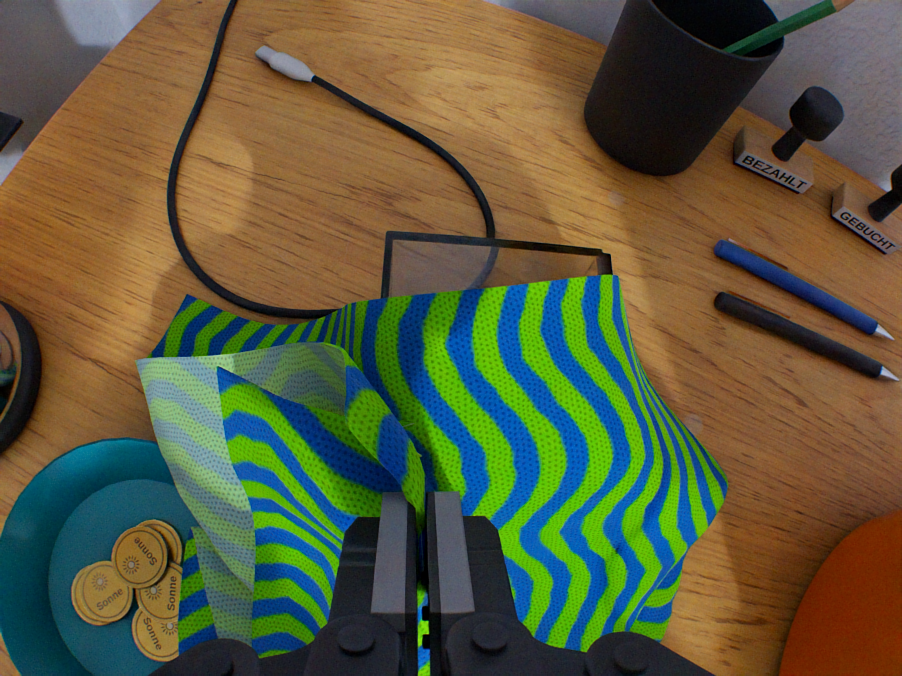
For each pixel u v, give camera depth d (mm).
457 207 278
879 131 317
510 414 160
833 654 182
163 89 284
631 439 168
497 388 160
